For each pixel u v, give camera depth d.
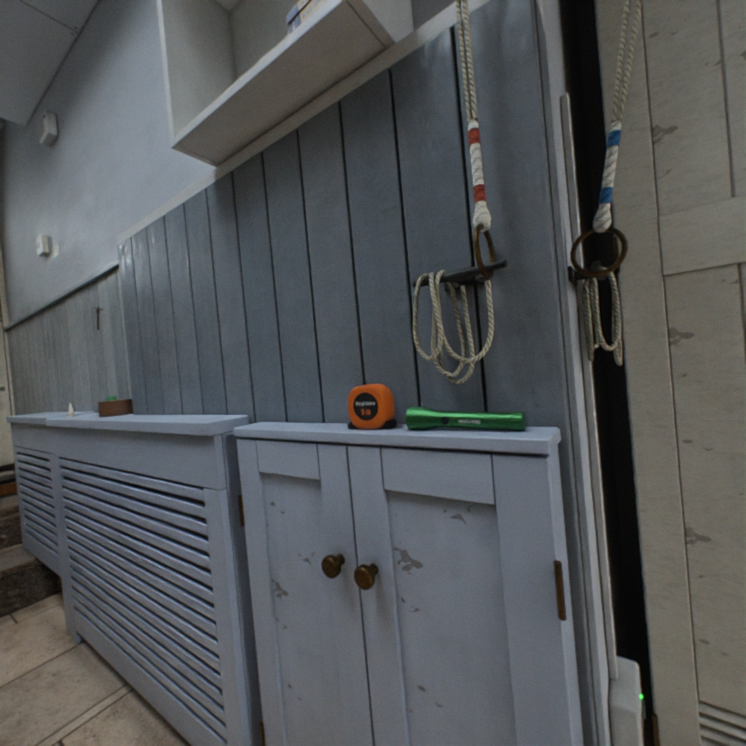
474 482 0.435
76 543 1.259
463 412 0.467
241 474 0.703
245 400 0.800
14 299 2.162
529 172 0.446
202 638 0.795
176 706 0.886
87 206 1.446
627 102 0.622
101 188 1.361
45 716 1.026
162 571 0.887
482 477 0.429
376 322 0.588
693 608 0.615
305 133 0.652
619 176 0.635
